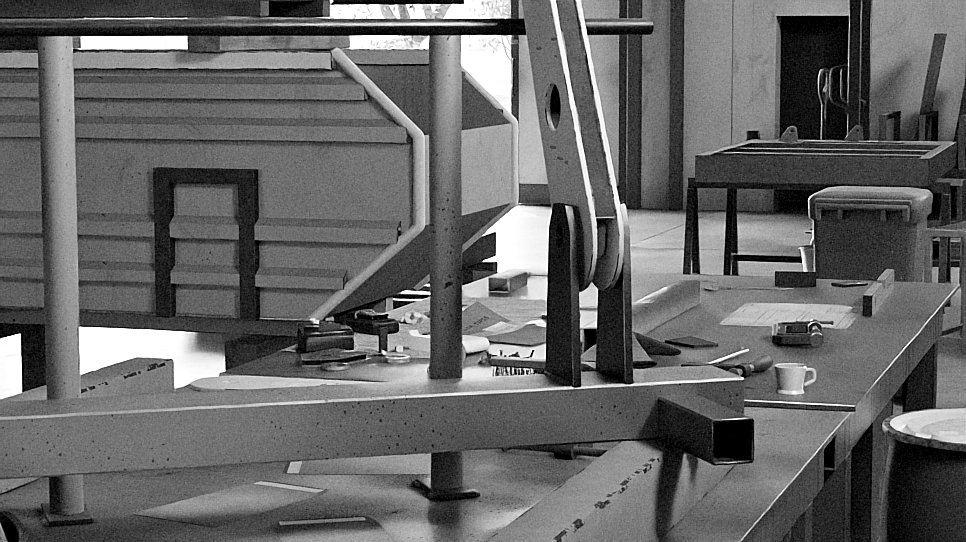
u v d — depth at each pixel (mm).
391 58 8093
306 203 7182
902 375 4885
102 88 7333
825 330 4847
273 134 7151
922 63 17979
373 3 8185
